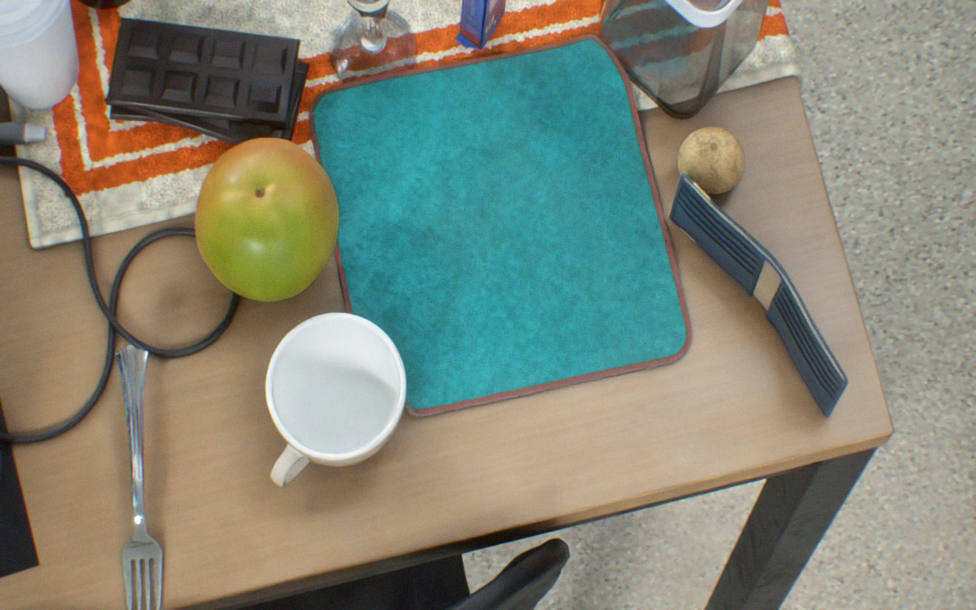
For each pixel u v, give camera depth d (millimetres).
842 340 1564
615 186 1594
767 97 1621
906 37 2456
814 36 2454
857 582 2264
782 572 1889
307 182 1498
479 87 1611
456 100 1608
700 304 1570
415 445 1534
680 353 1556
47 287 1563
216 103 1575
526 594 1611
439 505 1521
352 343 1528
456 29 1628
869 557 2272
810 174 1603
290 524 1514
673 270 1575
